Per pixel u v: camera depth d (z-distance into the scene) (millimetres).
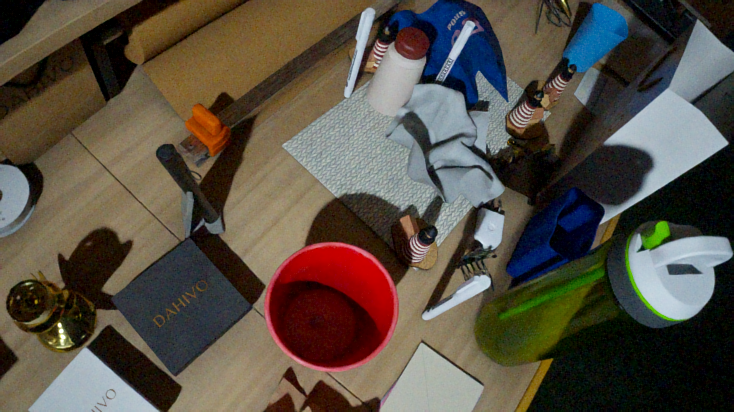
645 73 524
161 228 438
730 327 1672
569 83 687
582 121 654
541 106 637
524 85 657
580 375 1419
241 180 482
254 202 474
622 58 749
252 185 482
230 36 534
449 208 525
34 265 391
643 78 489
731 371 1576
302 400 395
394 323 353
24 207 395
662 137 424
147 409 339
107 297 396
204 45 514
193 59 506
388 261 480
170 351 364
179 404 372
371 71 585
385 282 373
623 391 1435
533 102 564
